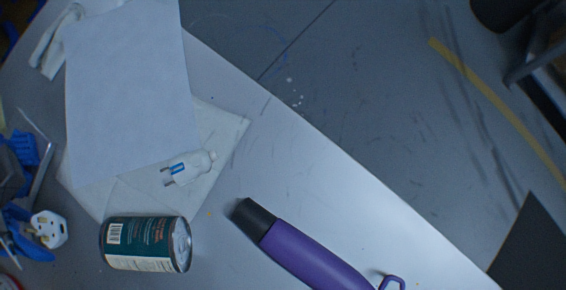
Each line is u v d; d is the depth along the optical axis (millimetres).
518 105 1335
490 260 1239
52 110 392
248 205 345
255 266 369
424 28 1376
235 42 1355
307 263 328
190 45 403
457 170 1291
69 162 381
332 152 386
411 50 1359
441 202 1273
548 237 1240
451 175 1288
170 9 415
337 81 1334
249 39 1357
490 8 1249
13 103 395
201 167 354
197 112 391
